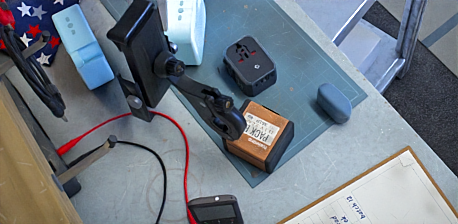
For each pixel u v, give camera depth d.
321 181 0.887
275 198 0.877
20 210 0.457
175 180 0.896
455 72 1.936
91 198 0.885
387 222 0.849
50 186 0.471
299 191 0.881
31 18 1.034
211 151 0.917
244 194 0.882
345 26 1.130
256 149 0.866
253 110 0.896
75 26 0.916
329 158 0.905
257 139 0.873
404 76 1.941
